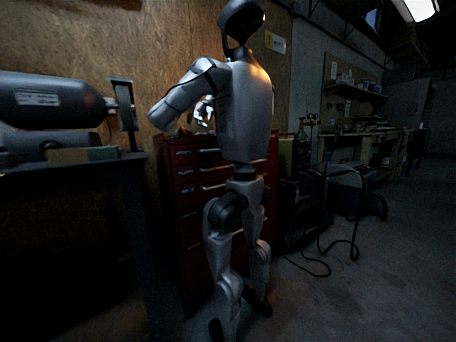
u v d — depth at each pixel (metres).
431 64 3.941
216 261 0.503
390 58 3.002
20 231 0.723
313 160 2.053
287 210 1.024
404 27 2.604
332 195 1.512
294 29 1.473
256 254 0.660
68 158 0.331
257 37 1.262
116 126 0.855
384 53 2.795
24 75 0.377
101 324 0.531
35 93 0.374
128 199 0.406
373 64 2.610
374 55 2.572
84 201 0.832
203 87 0.361
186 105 0.388
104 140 0.836
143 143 0.940
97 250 0.900
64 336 0.503
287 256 1.068
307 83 1.716
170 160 0.571
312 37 1.635
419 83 2.397
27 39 0.645
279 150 1.019
